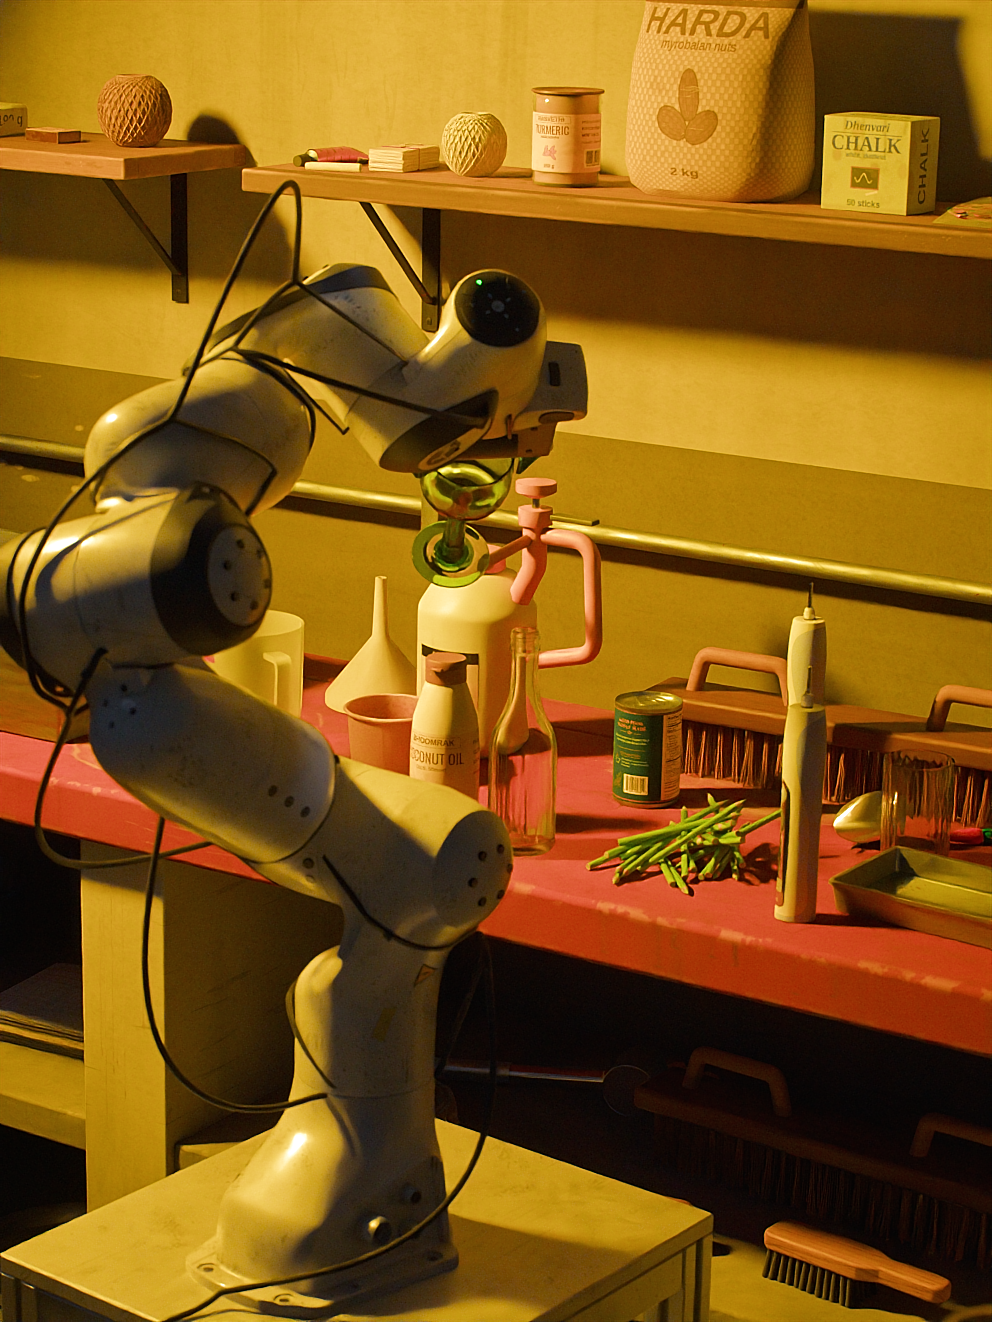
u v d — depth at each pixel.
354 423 2.374
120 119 3.273
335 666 3.410
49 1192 3.669
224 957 3.074
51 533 2.060
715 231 2.818
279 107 3.329
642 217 2.857
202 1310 2.257
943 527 2.997
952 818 2.906
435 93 3.214
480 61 3.175
